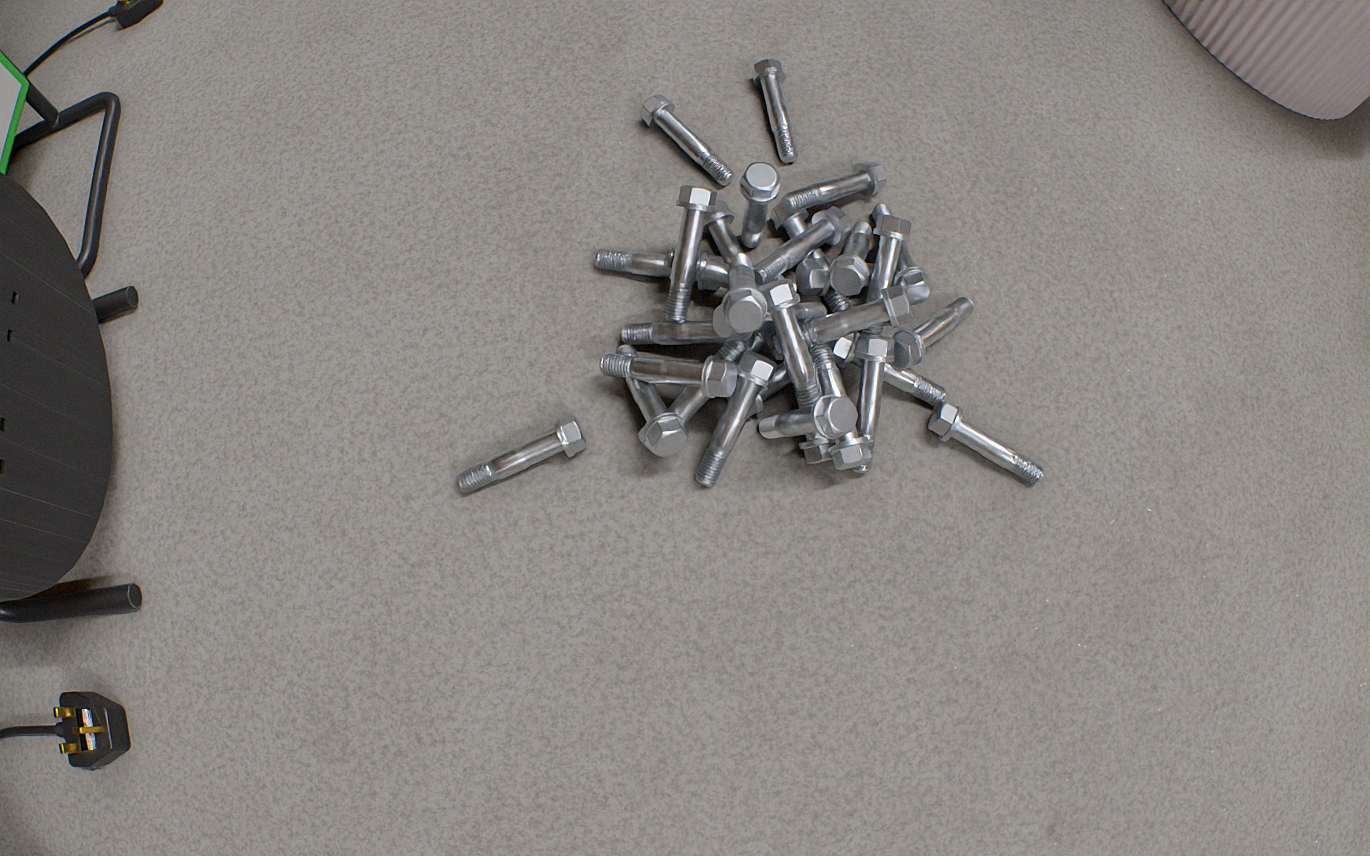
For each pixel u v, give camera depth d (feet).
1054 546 1.390
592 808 1.280
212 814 1.258
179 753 1.289
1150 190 1.597
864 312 1.319
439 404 1.472
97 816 1.241
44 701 1.303
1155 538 1.389
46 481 1.129
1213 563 1.371
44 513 1.107
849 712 1.320
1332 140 1.667
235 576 1.385
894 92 1.654
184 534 1.406
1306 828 1.201
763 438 1.450
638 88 1.656
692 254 1.381
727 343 1.365
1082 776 1.272
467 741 1.311
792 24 1.707
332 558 1.396
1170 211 1.583
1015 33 1.714
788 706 1.325
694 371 1.329
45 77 1.766
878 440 1.447
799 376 1.335
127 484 1.433
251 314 1.528
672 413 1.336
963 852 1.244
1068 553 1.386
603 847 1.261
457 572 1.390
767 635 1.359
